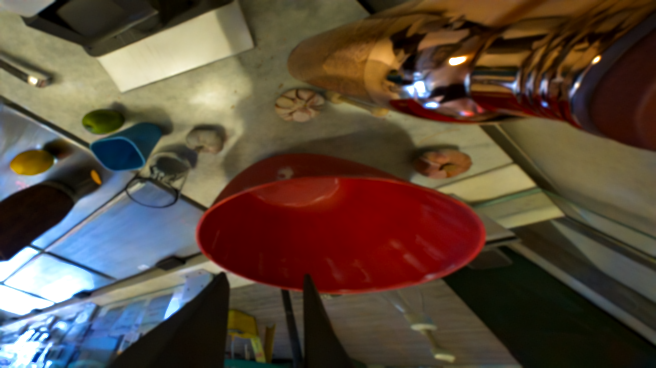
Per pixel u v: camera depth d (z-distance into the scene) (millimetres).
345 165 203
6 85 330
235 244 323
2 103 402
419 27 70
